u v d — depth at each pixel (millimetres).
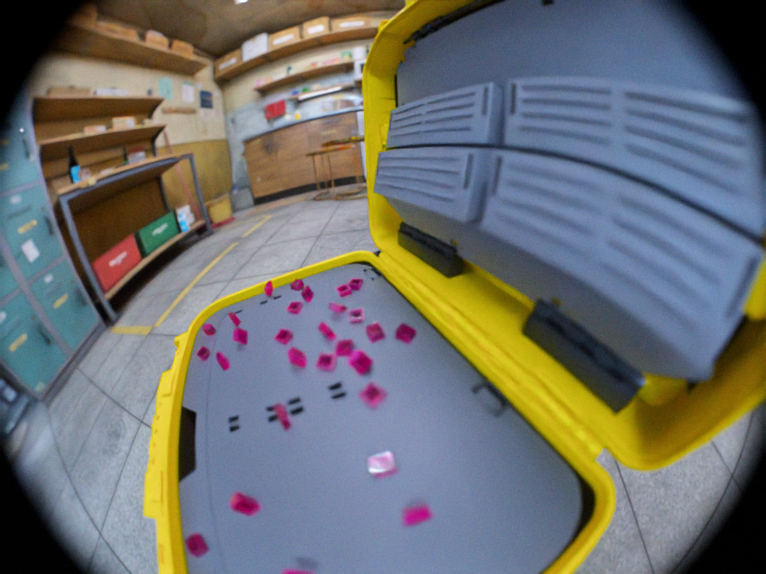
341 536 79
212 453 122
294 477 119
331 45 1588
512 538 59
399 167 250
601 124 60
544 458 104
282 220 1331
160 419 125
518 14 58
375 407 173
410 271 304
